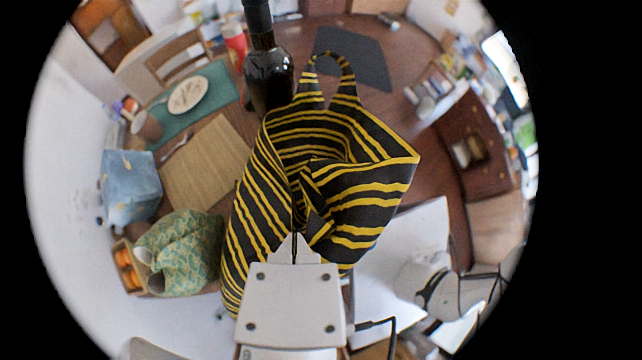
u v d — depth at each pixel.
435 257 0.235
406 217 0.327
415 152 0.123
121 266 0.269
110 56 1.375
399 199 0.110
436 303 0.114
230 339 0.501
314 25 1.672
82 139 0.277
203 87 0.433
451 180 0.919
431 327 0.405
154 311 0.290
